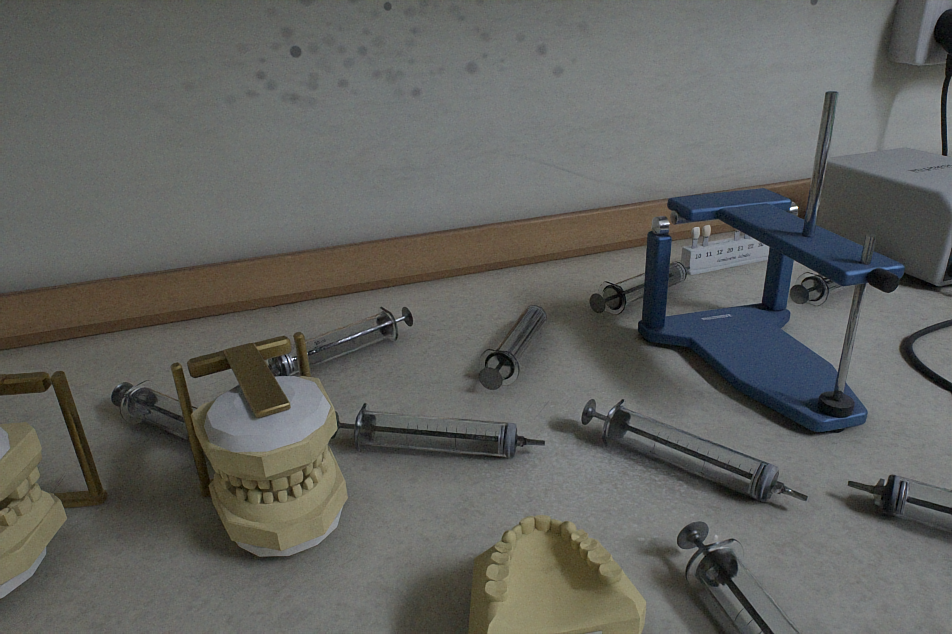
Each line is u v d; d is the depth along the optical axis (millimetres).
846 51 830
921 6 799
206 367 411
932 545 382
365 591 367
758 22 777
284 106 650
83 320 650
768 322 602
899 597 351
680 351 590
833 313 645
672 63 762
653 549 387
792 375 521
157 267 668
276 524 372
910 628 334
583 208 796
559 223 776
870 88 863
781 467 447
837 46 824
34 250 628
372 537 403
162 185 642
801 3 786
